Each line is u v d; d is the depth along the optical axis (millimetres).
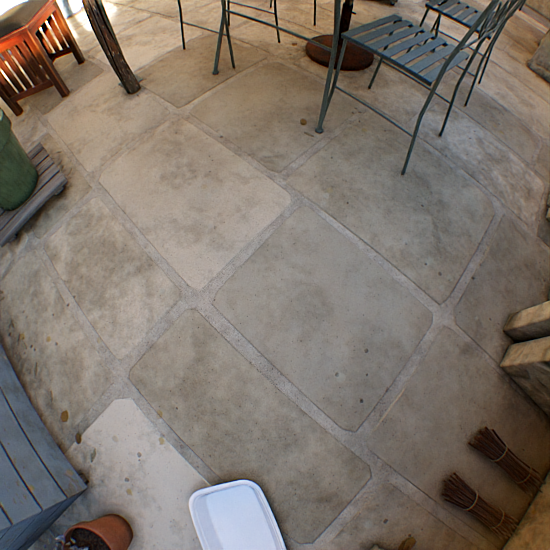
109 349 907
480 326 955
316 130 1231
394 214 1101
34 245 1038
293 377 897
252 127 1243
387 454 813
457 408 858
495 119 1365
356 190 1133
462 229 1090
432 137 1265
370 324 956
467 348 928
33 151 1124
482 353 925
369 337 942
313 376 898
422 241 1064
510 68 1641
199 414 849
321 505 759
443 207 1122
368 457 814
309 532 727
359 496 771
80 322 936
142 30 1643
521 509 712
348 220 1085
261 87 1350
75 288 975
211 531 700
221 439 825
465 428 834
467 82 1486
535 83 1609
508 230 1099
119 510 723
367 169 1172
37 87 1244
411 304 981
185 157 1179
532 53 1851
